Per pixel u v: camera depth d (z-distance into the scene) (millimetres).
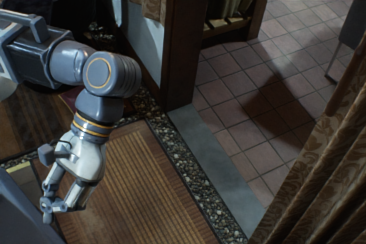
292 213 1283
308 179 1114
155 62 2221
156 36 2089
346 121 914
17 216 1640
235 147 2235
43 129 2202
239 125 2321
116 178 2069
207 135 2265
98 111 619
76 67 634
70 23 1999
